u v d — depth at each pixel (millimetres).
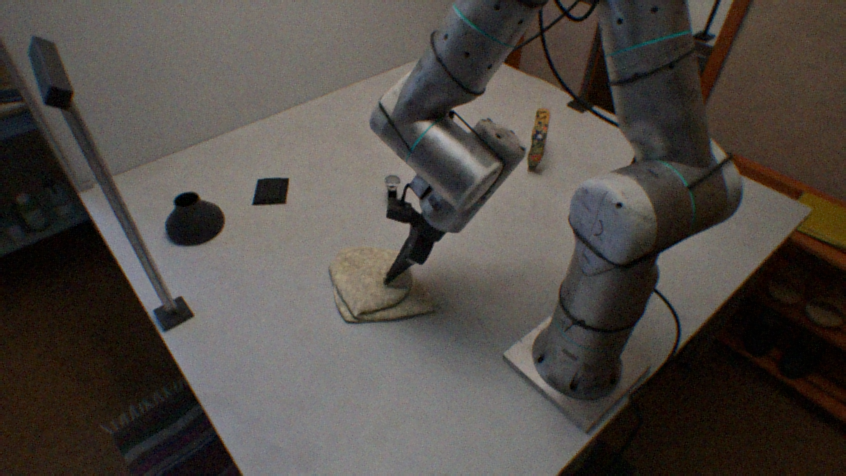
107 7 1157
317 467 824
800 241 1393
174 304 1014
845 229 1417
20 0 1053
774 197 1297
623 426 1604
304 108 1616
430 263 1140
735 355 1785
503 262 1141
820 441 1567
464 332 1008
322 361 963
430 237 947
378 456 836
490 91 1688
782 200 1288
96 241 2202
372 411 891
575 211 698
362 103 1636
